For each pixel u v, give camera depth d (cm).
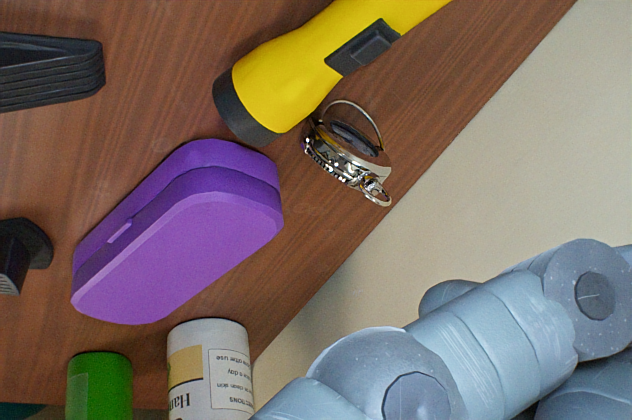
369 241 54.3
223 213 39.6
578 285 13.0
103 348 61.9
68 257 49.1
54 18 32.3
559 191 36.9
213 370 56.5
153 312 48.4
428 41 36.3
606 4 35.3
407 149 43.6
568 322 12.7
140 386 70.0
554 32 38.6
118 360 62.2
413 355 11.7
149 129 39.4
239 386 56.9
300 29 32.9
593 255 13.4
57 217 45.1
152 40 34.1
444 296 19.5
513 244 39.6
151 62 35.3
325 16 31.9
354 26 31.1
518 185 39.9
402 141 42.9
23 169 40.8
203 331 58.2
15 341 58.9
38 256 47.5
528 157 39.4
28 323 56.5
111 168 41.7
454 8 34.7
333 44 31.8
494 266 40.9
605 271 13.4
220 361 57.1
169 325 59.6
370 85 38.5
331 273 55.3
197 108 38.4
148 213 41.0
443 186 46.4
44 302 54.0
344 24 31.3
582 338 12.8
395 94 39.4
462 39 36.5
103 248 44.2
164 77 36.3
